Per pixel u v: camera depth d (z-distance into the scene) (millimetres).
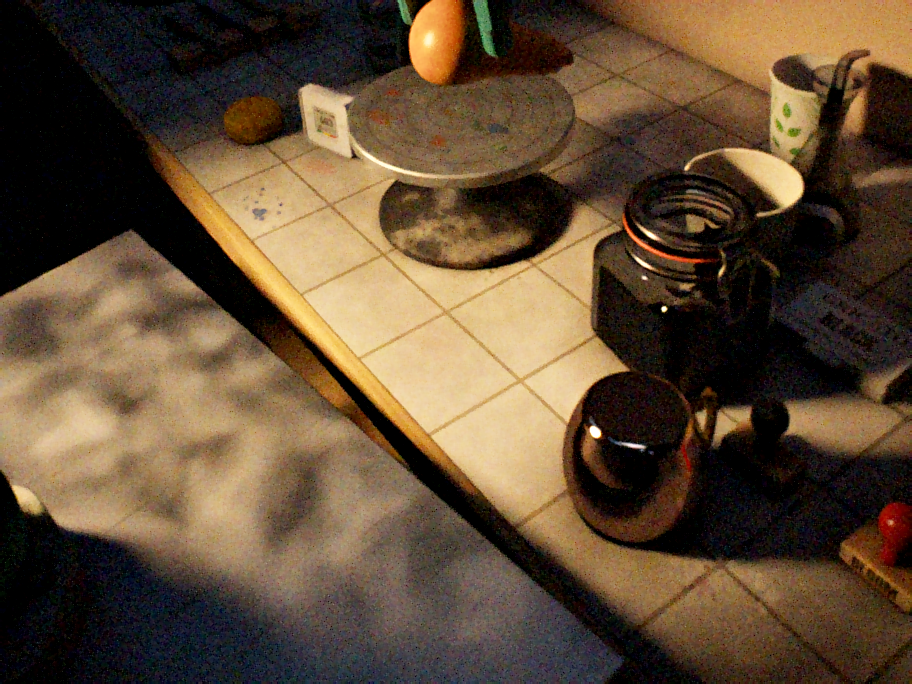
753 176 881
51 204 2388
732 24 1113
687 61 1178
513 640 570
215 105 1193
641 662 591
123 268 886
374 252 934
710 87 1125
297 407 731
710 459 706
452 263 896
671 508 619
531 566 649
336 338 842
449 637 574
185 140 1132
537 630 573
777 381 760
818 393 747
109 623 601
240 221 994
